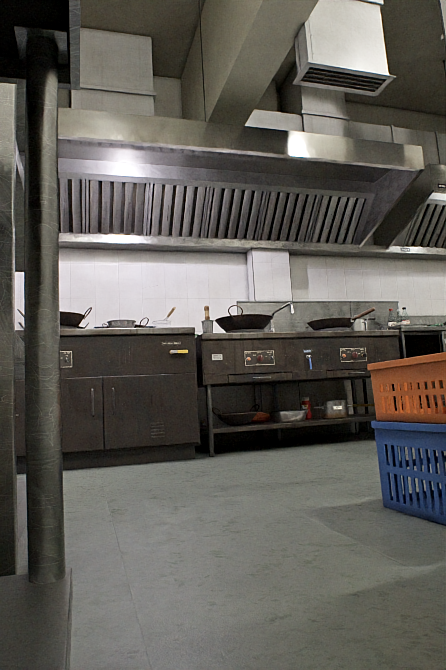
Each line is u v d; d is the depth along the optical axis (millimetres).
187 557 1248
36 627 396
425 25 4088
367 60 2827
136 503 1961
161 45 4184
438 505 1401
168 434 3244
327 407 3854
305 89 4429
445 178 4211
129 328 3271
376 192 4426
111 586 1071
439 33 4190
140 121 3189
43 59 570
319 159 3556
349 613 872
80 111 3085
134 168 3837
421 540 1265
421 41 4286
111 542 1420
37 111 560
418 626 804
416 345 4540
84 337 3198
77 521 1701
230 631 832
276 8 2630
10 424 704
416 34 4195
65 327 3328
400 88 4976
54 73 579
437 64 4612
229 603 949
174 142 3236
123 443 3156
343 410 3846
